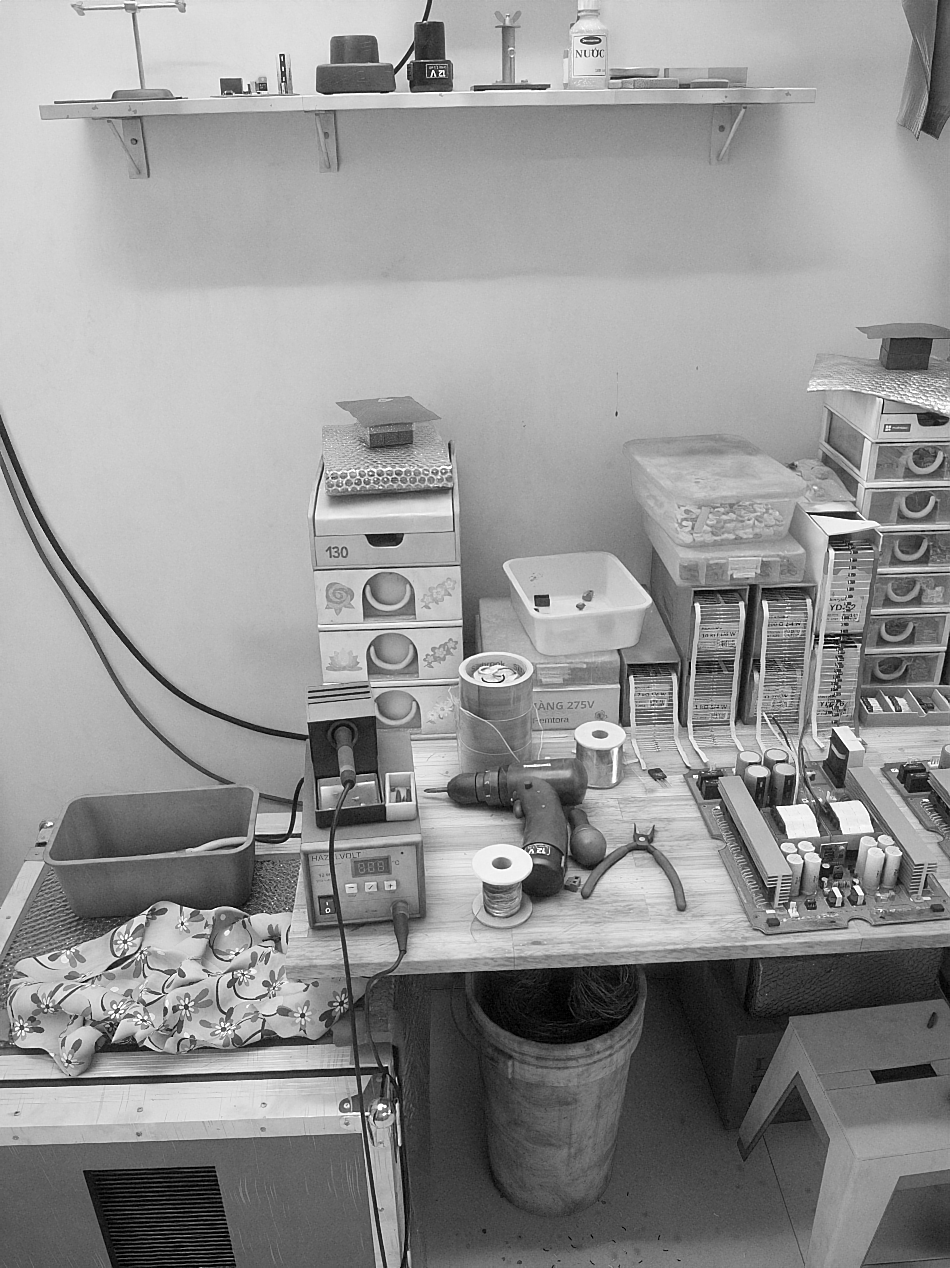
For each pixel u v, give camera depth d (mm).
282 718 1767
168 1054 1185
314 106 1212
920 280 1494
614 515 1633
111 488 1578
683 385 1548
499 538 1642
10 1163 1128
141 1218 1210
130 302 1461
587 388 1544
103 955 1321
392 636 1394
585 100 1221
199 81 1343
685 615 1412
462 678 1306
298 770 1814
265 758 1800
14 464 1544
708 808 1291
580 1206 1613
